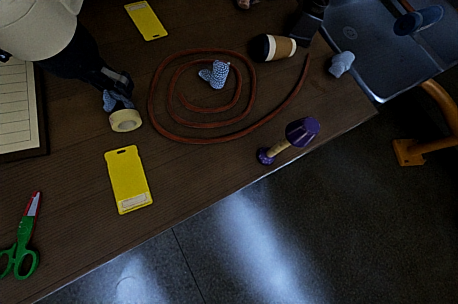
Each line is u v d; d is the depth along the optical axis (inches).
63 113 15.53
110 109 15.76
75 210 13.69
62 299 38.52
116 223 13.91
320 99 20.89
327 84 21.73
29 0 6.48
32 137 14.15
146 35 19.08
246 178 16.70
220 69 16.46
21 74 15.37
